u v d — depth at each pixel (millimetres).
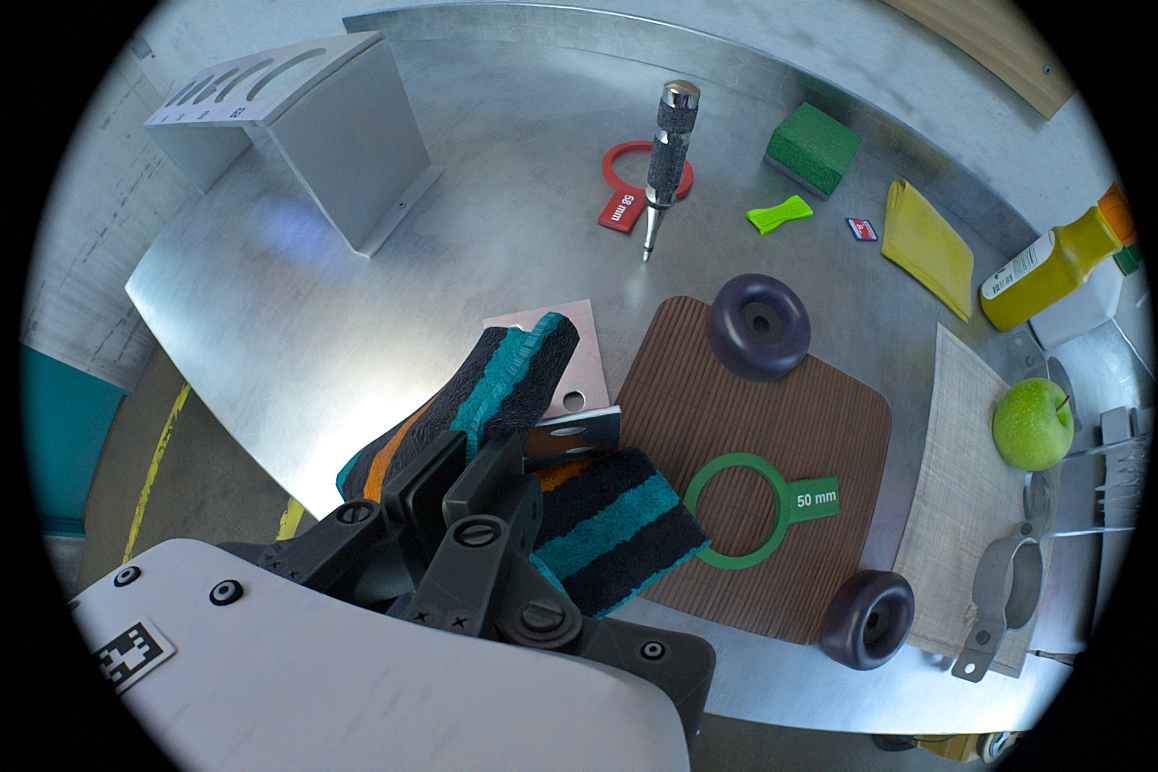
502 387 103
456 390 128
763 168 289
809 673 161
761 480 199
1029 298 193
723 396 216
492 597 53
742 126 312
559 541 181
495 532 71
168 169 892
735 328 202
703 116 314
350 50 149
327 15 372
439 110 317
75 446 772
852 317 241
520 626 51
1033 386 164
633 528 184
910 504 194
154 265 266
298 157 161
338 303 239
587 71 341
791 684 159
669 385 217
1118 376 227
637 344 230
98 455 917
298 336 231
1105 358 235
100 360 841
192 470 970
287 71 516
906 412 217
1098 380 230
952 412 215
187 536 878
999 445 193
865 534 186
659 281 245
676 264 250
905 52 199
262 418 210
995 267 275
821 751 694
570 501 184
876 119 273
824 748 697
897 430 212
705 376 219
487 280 244
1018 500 186
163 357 1130
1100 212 103
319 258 254
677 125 143
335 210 211
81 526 773
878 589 152
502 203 267
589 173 278
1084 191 153
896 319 242
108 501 863
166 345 229
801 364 223
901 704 143
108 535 806
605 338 231
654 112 312
